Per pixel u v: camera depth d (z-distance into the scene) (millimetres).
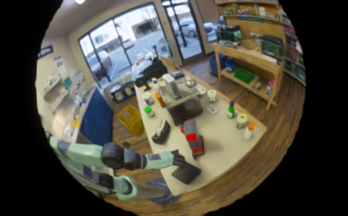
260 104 1387
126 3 2159
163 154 303
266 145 767
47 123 497
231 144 433
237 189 465
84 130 1054
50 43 840
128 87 3012
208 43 3560
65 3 439
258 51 1213
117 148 250
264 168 482
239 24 1588
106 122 1902
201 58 3750
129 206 458
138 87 1278
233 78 1963
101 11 1962
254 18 1148
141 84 1278
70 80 1634
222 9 1735
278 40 743
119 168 209
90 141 1058
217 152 430
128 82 2829
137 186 430
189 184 312
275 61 863
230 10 1470
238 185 519
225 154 400
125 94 3127
